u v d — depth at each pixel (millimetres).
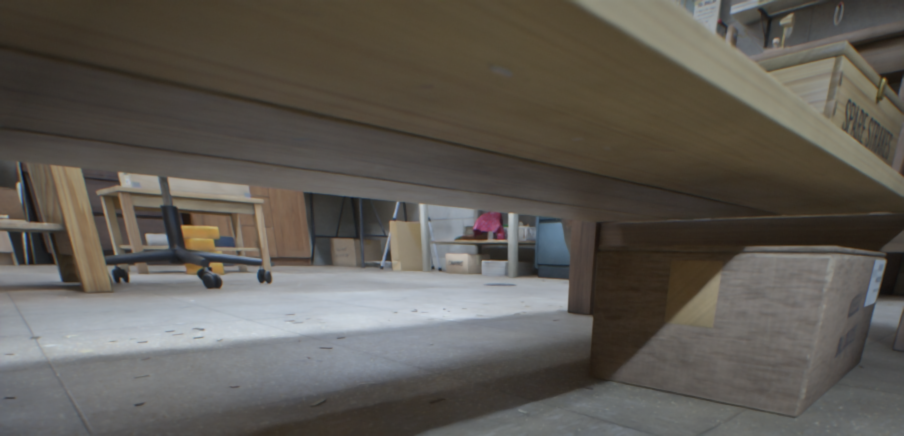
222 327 853
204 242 2436
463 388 500
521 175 468
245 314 1030
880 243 761
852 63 446
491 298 1534
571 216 935
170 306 1141
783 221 845
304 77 216
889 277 2133
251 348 678
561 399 469
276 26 167
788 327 411
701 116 262
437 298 1494
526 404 451
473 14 156
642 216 900
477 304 1341
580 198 643
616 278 502
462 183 530
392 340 763
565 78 210
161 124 304
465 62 195
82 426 371
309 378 525
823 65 438
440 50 184
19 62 206
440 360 628
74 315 960
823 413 443
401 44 180
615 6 161
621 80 211
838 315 447
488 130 301
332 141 341
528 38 172
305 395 463
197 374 532
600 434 379
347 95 240
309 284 1989
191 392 465
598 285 518
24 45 188
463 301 1417
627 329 509
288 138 335
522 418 412
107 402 430
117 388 473
